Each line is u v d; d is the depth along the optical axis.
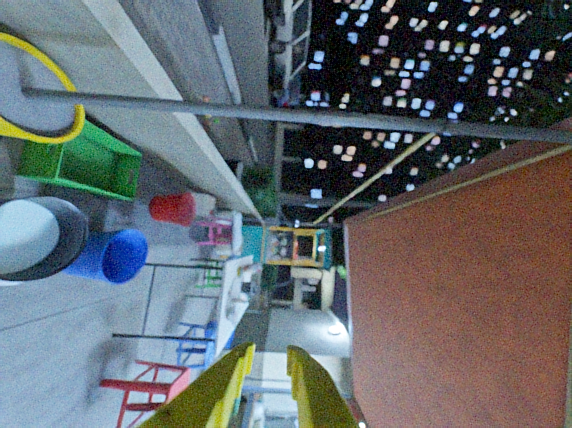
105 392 1.207
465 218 1.083
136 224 1.370
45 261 0.718
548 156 0.722
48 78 0.632
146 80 0.694
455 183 1.149
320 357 2.975
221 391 0.054
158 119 0.914
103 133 0.931
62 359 0.950
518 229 0.842
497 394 0.914
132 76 0.681
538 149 0.777
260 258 3.237
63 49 0.598
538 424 0.769
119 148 1.088
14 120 0.561
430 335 1.328
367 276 2.315
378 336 2.038
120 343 1.299
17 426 0.797
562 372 0.705
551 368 0.734
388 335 1.846
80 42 0.573
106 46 0.580
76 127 0.711
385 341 1.895
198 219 2.361
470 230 1.054
